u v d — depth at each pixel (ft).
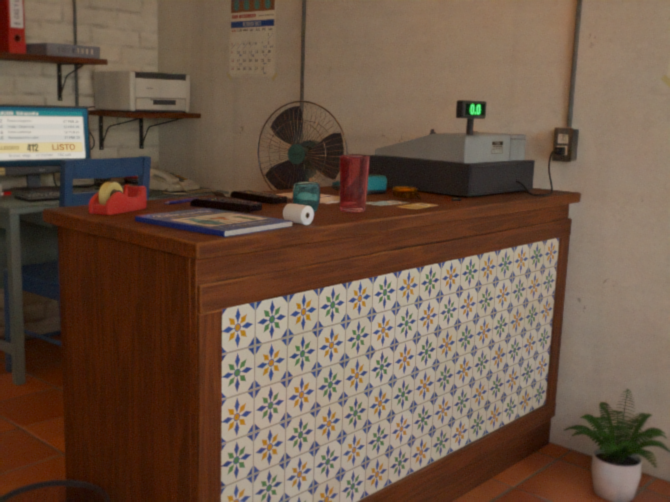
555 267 9.020
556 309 9.110
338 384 6.477
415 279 7.055
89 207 6.155
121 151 13.759
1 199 11.063
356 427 6.736
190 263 5.260
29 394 10.642
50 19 12.496
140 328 5.744
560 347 9.411
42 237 12.795
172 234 5.357
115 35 13.352
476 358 8.027
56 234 12.967
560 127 9.101
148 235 5.432
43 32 12.433
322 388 6.337
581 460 9.164
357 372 6.638
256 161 12.598
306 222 5.971
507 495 8.273
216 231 5.365
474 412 8.154
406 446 7.331
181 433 5.548
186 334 5.379
